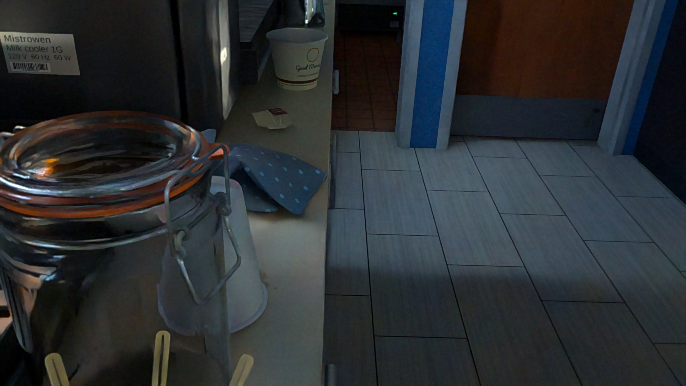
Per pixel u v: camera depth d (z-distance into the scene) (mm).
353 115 3489
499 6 2905
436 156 3008
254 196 550
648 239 2365
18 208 230
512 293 2014
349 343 1765
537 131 3221
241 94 851
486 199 2614
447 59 2863
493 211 2520
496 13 2921
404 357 1722
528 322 1883
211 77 603
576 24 2949
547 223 2447
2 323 347
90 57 571
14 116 599
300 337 404
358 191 2634
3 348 333
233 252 388
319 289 453
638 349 1791
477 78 3078
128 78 581
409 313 1899
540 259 2207
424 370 1679
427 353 1740
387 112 3558
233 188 409
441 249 2241
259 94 854
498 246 2275
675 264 2212
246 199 543
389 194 2620
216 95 632
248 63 807
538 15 2927
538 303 1971
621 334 1849
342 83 4033
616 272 2150
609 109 3117
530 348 1776
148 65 575
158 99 592
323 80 926
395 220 2420
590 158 3062
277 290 449
